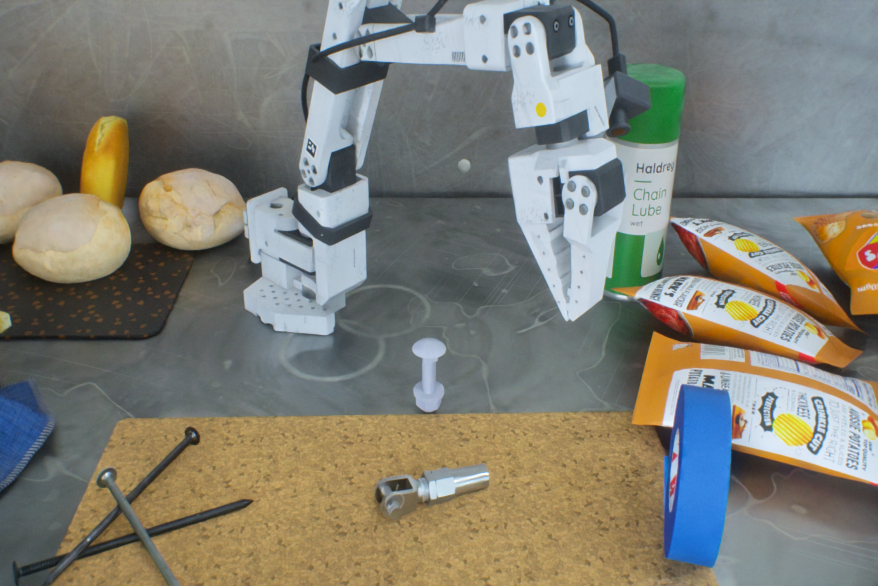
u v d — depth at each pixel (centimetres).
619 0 90.5
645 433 60.2
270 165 96.4
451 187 98.2
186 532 51.3
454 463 57.1
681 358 61.3
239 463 56.8
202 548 50.2
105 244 76.7
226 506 52.4
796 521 53.6
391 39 56.0
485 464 57.1
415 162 96.9
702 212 94.8
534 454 58.0
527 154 52.6
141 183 96.7
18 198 83.6
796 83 94.8
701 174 98.6
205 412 62.2
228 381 65.6
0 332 65.7
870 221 80.6
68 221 76.0
